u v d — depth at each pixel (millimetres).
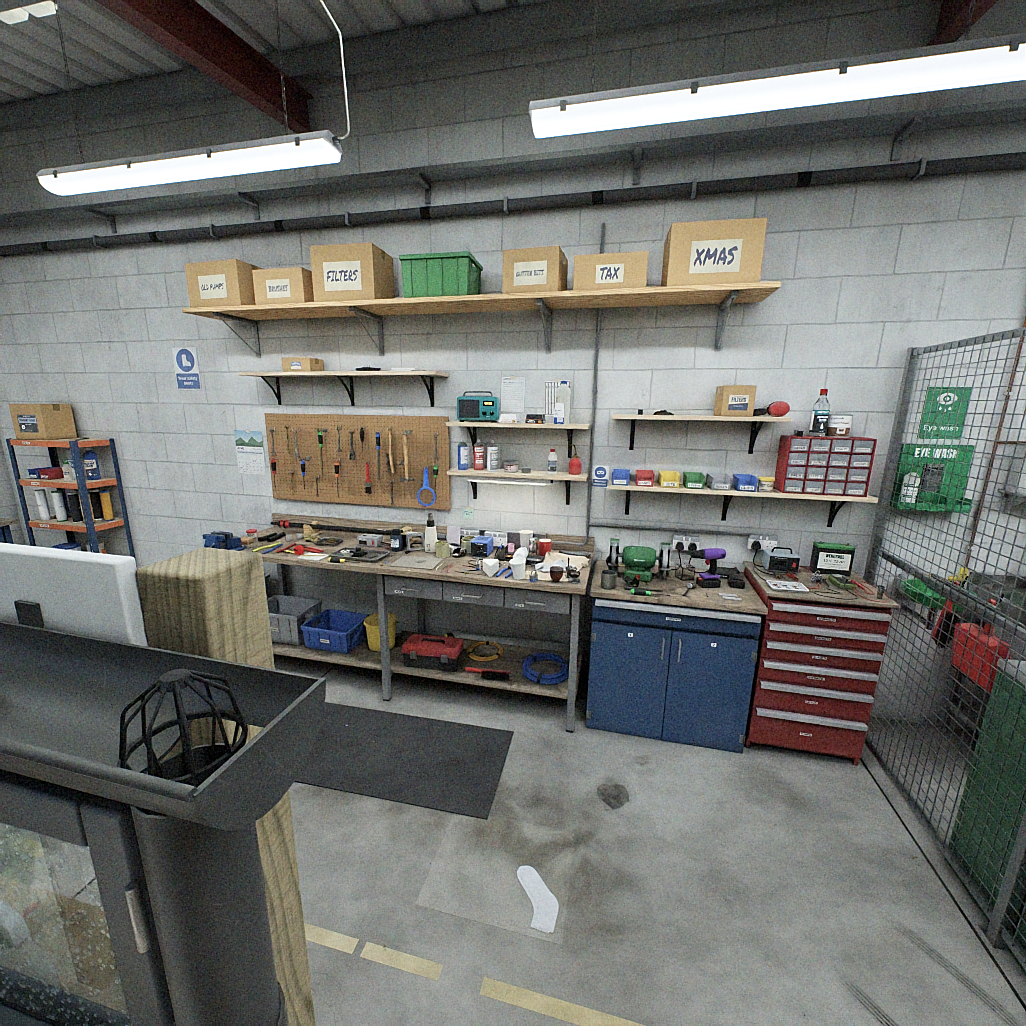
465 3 2352
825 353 2504
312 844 1992
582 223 2643
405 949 1613
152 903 316
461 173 2649
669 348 2678
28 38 2577
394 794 2245
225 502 3659
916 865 1931
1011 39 1311
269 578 3720
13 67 2829
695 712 2550
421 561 2798
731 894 1807
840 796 2269
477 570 2668
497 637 3350
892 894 1814
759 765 2460
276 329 3233
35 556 406
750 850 1987
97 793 274
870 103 2240
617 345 2739
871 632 2287
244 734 330
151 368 3548
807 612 2307
